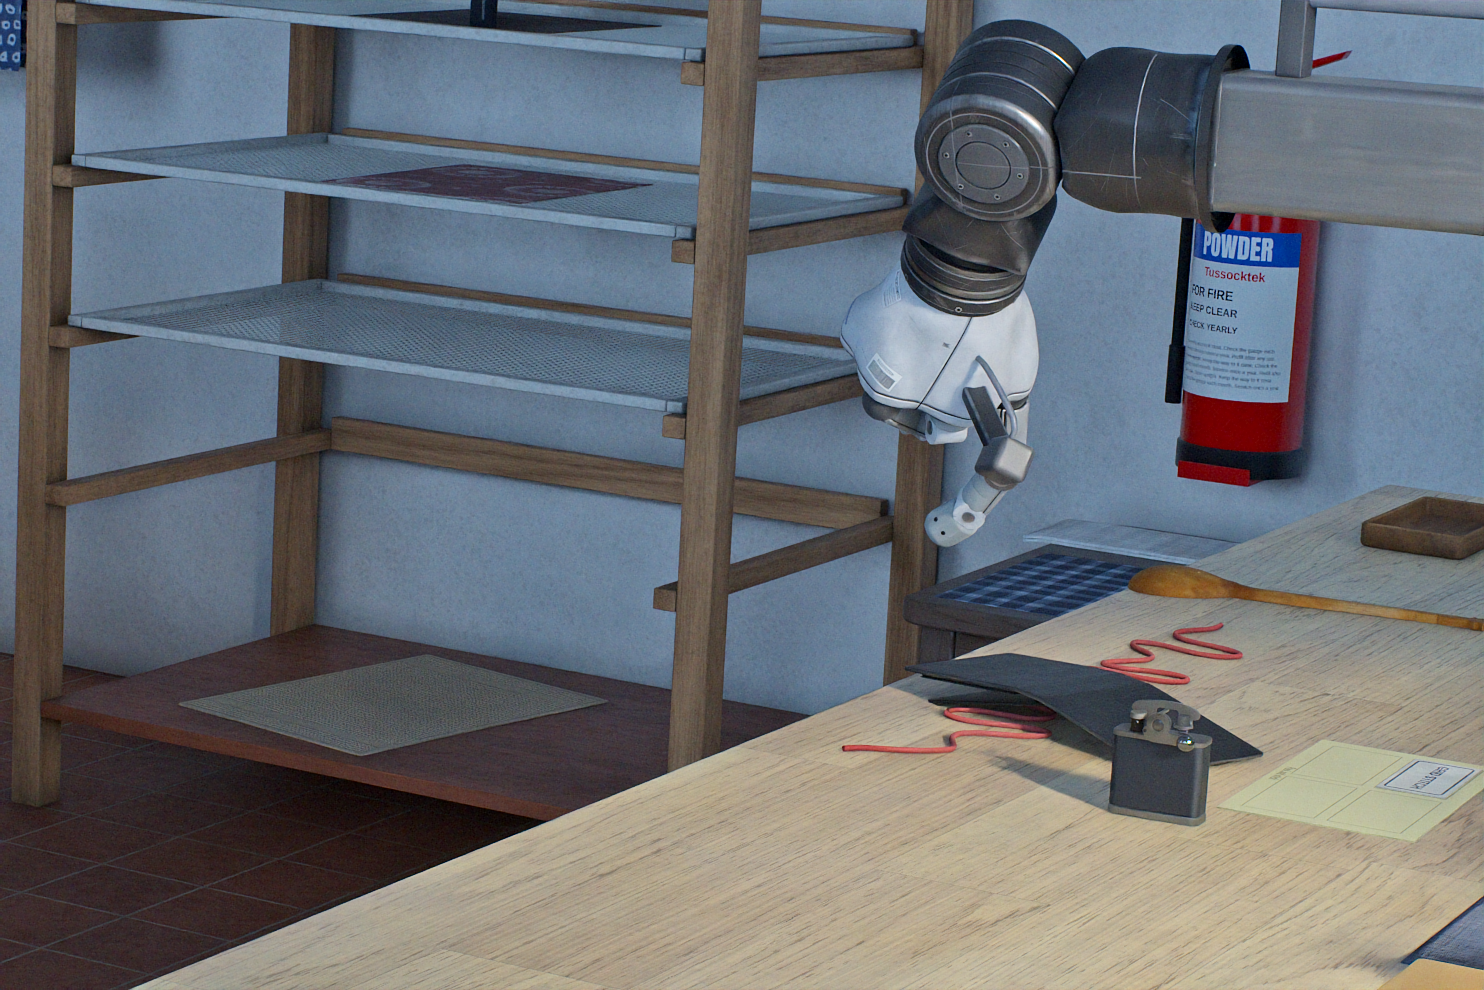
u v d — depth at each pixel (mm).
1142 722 1742
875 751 1841
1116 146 1653
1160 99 1647
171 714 4728
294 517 5213
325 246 5175
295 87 5115
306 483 5212
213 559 5384
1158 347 4640
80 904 4389
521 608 5143
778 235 4386
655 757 4652
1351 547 2432
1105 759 1851
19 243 5476
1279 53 1646
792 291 4875
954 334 1757
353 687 4910
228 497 5356
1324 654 2113
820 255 4848
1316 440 4557
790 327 4883
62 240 4669
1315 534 2469
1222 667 2066
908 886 1615
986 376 1767
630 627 5063
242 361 5312
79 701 4767
